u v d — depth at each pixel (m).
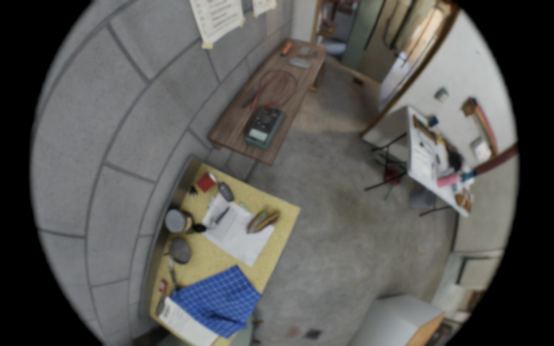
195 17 0.214
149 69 0.204
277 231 0.474
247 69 0.592
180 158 0.444
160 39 0.180
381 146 1.450
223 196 0.496
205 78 0.393
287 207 0.498
